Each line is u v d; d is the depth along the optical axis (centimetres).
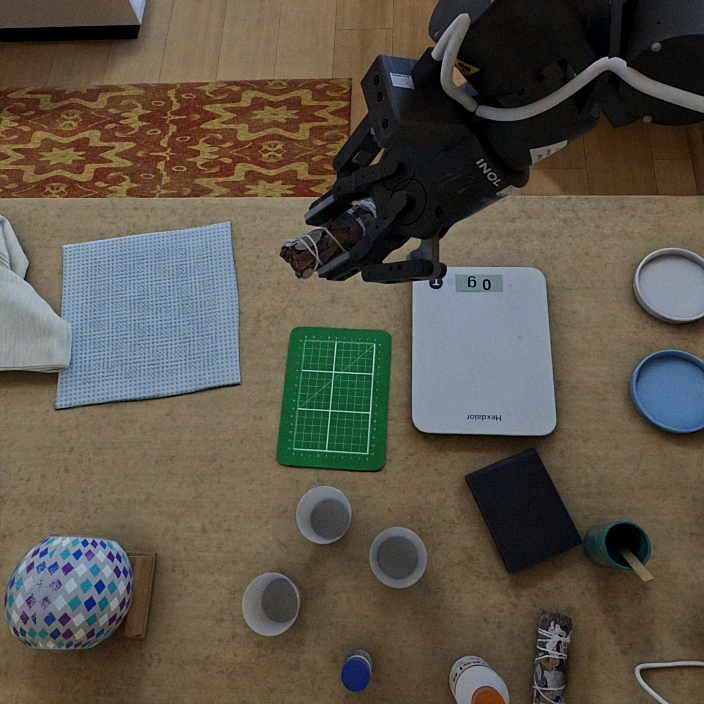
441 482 69.3
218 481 71.0
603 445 69.5
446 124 31.2
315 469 70.7
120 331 78.2
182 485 71.1
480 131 35.2
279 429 72.4
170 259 81.4
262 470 71.1
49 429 74.5
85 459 72.9
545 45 29.7
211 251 81.3
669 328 73.8
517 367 71.5
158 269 81.0
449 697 61.9
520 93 32.8
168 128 184.2
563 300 75.9
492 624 64.0
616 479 68.2
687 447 68.8
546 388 70.4
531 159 35.8
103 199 85.6
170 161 180.0
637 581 64.5
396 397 73.0
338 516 68.7
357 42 191.6
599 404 71.2
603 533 59.8
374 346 75.2
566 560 65.6
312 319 77.2
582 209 80.1
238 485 70.7
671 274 75.8
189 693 63.6
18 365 75.7
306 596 66.1
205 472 71.4
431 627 64.2
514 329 73.1
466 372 71.7
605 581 64.7
